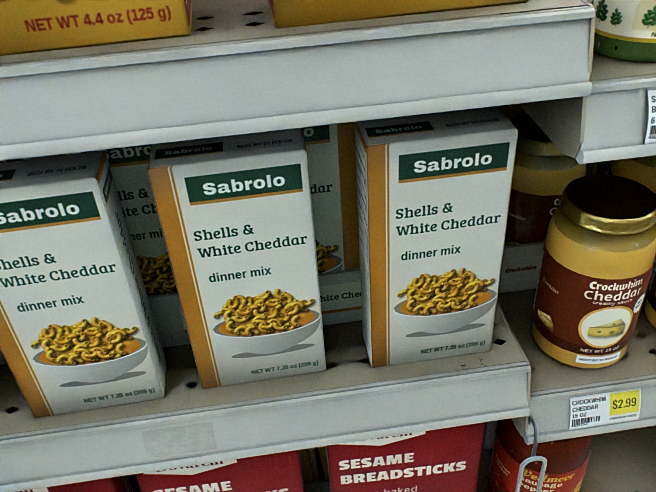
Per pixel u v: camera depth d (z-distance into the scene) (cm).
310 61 30.9
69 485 49.4
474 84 32.1
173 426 44.6
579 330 47.6
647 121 34.9
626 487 67.2
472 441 53.2
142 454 45.0
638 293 45.8
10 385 47.3
